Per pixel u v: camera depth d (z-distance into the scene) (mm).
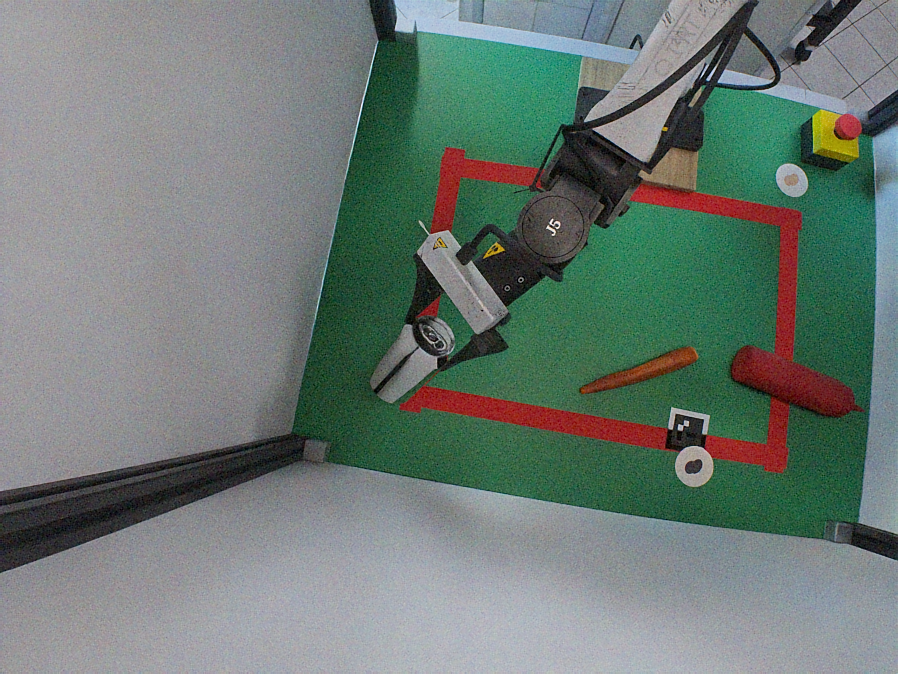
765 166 745
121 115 273
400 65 773
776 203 736
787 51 1604
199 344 414
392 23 735
